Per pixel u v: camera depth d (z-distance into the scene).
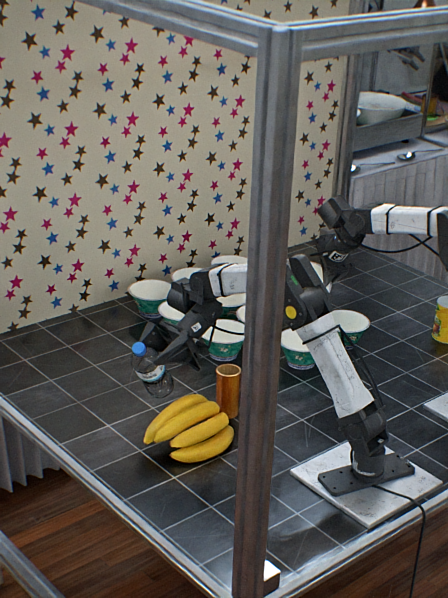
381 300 2.688
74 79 2.228
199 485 1.901
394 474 1.937
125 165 2.427
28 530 2.902
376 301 2.680
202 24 1.256
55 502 3.026
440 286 2.795
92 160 2.354
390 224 2.158
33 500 3.027
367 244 3.826
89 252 2.464
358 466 1.906
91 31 2.206
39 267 2.379
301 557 1.737
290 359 2.310
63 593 2.682
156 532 1.775
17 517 2.951
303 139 2.820
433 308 2.665
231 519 1.817
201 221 2.682
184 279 2.078
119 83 2.315
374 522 1.820
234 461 1.979
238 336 2.371
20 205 2.270
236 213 2.761
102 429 2.049
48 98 2.203
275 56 1.161
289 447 2.035
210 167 2.622
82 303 2.518
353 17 1.252
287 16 2.584
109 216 2.460
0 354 2.294
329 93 2.814
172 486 1.893
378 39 1.264
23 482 3.069
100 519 2.968
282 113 1.201
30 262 2.355
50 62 2.169
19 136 2.193
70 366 2.267
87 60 2.230
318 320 1.849
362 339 2.479
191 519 1.809
